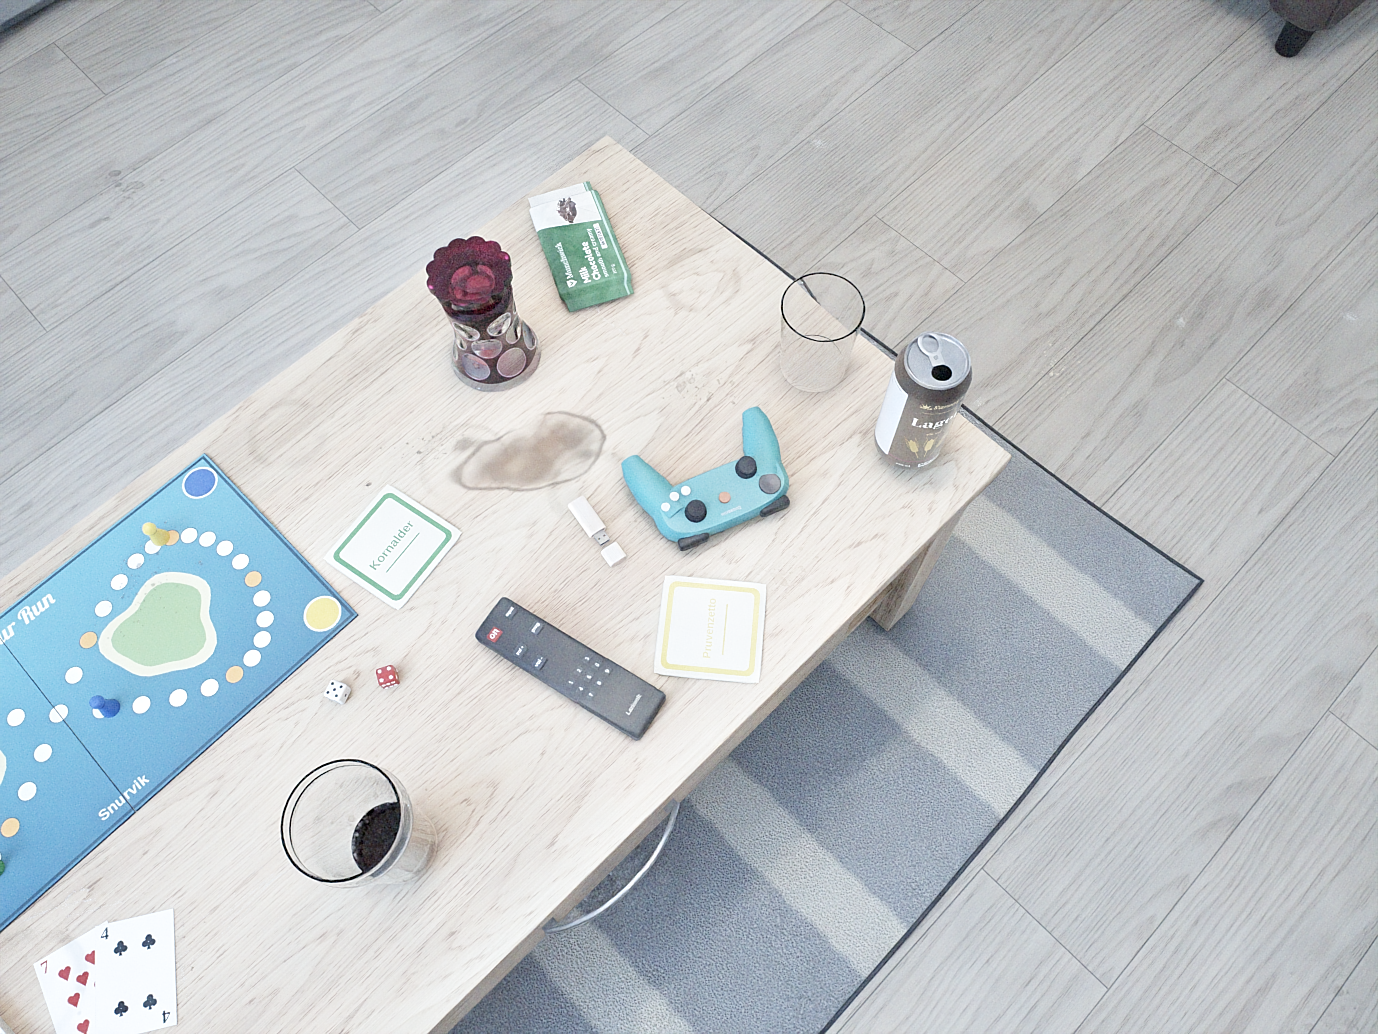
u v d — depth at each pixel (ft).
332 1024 2.581
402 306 3.484
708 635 2.979
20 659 2.983
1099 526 4.675
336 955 2.648
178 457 3.260
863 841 4.131
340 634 3.007
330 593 3.051
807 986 3.914
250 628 3.011
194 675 2.955
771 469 3.084
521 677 2.945
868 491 3.167
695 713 2.893
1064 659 4.423
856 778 4.230
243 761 2.859
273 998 2.608
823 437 3.248
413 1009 2.593
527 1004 3.905
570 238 3.530
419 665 2.965
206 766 2.855
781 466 3.106
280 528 3.151
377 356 3.403
